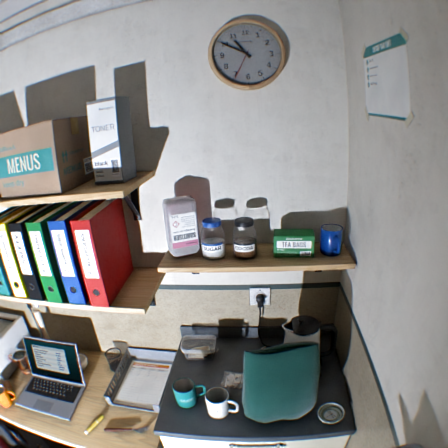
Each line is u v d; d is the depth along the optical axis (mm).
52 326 1527
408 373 574
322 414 934
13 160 898
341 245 1093
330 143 1080
